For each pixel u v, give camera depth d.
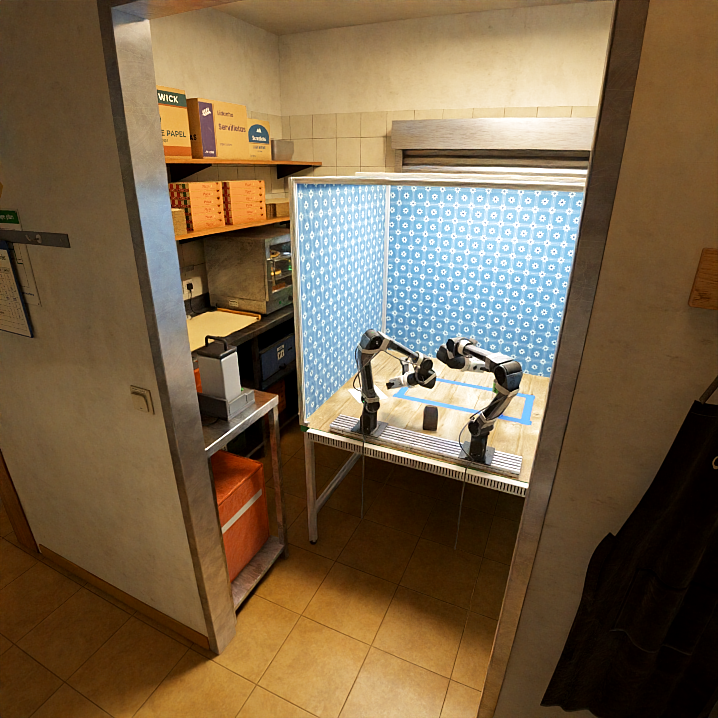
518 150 2.850
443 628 1.885
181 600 1.735
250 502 2.007
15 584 2.034
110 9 0.926
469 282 2.518
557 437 0.851
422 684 1.667
